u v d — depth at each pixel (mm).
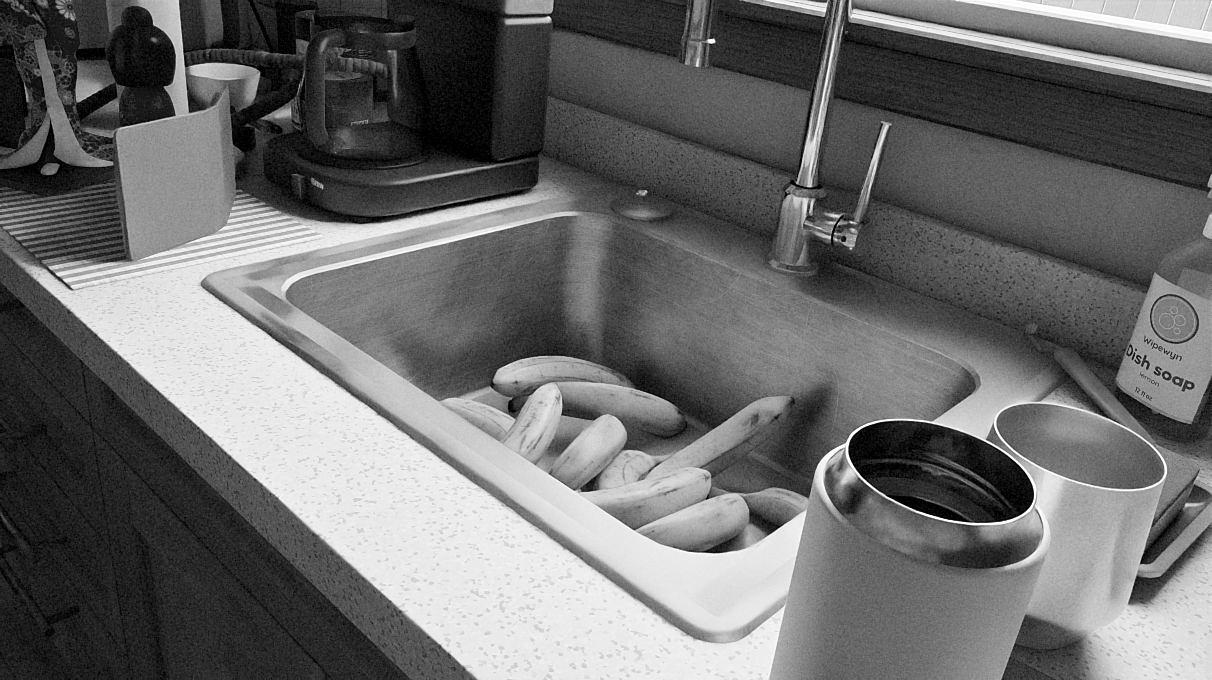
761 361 906
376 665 604
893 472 342
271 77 1437
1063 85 768
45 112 915
